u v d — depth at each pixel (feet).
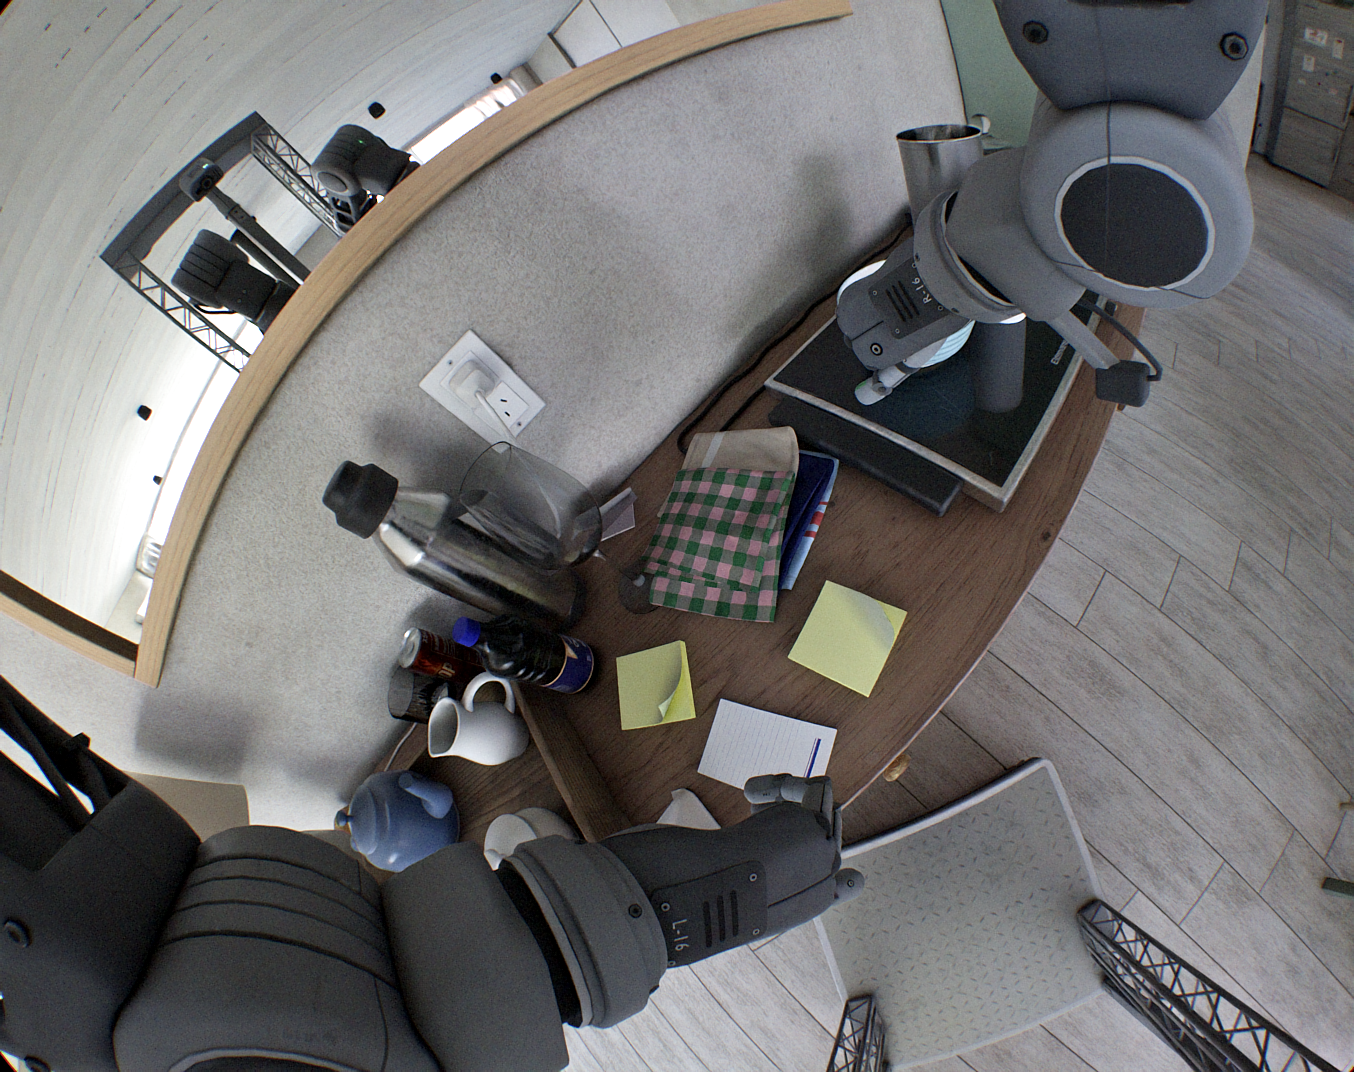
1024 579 0.860
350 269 0.705
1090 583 2.482
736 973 2.263
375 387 0.984
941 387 1.104
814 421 1.290
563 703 1.367
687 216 1.236
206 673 0.909
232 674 0.999
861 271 1.182
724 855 0.346
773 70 0.956
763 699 1.068
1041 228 0.232
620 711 1.215
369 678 1.472
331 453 0.988
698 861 0.334
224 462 0.702
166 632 0.694
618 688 1.297
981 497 0.952
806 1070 1.443
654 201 1.139
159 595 0.649
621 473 1.756
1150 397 2.617
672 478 1.638
